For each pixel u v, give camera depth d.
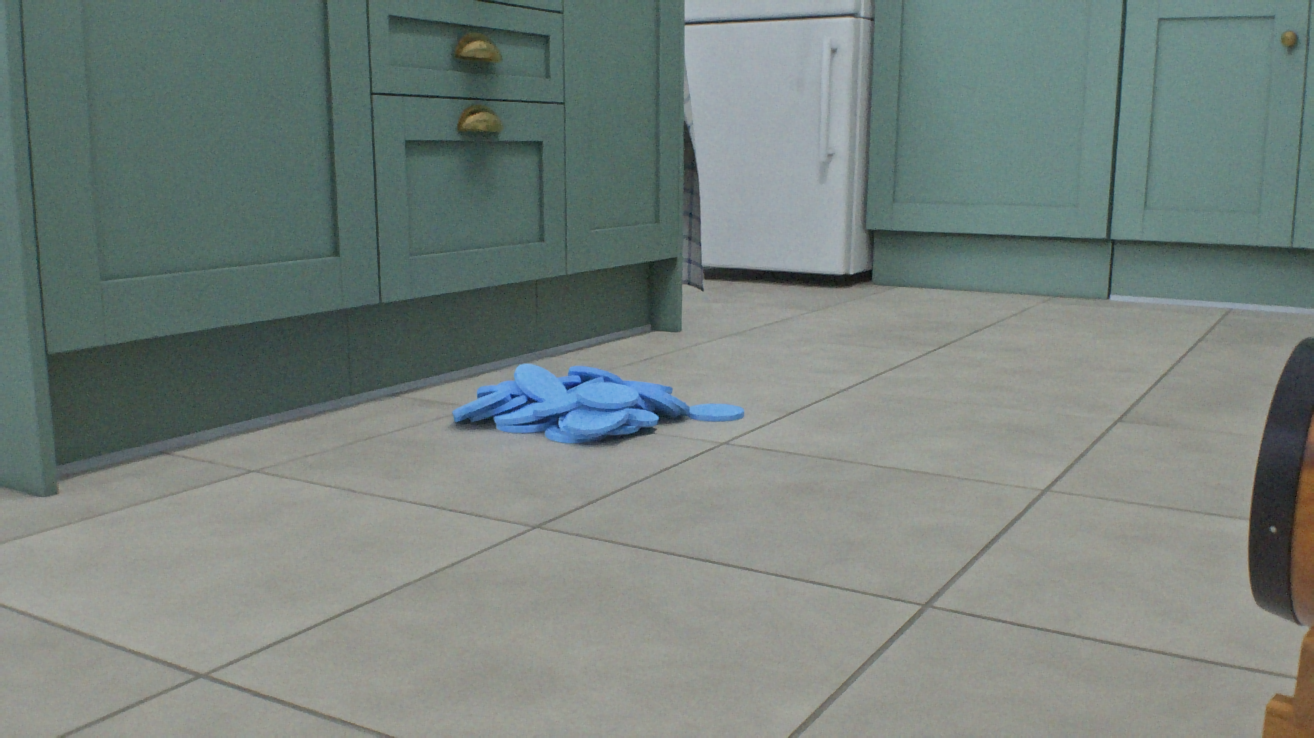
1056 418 1.702
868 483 1.375
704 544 1.164
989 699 0.846
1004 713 0.825
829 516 1.253
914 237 3.191
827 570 1.096
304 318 1.679
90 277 1.324
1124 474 1.417
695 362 2.117
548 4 1.971
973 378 1.986
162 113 1.389
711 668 0.892
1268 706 0.731
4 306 1.283
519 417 1.599
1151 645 0.937
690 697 0.846
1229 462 1.471
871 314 2.713
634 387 1.649
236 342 1.584
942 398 1.831
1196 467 1.449
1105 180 2.868
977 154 3.017
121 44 1.334
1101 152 2.862
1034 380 1.972
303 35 1.554
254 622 0.974
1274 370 2.064
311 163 1.587
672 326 2.447
